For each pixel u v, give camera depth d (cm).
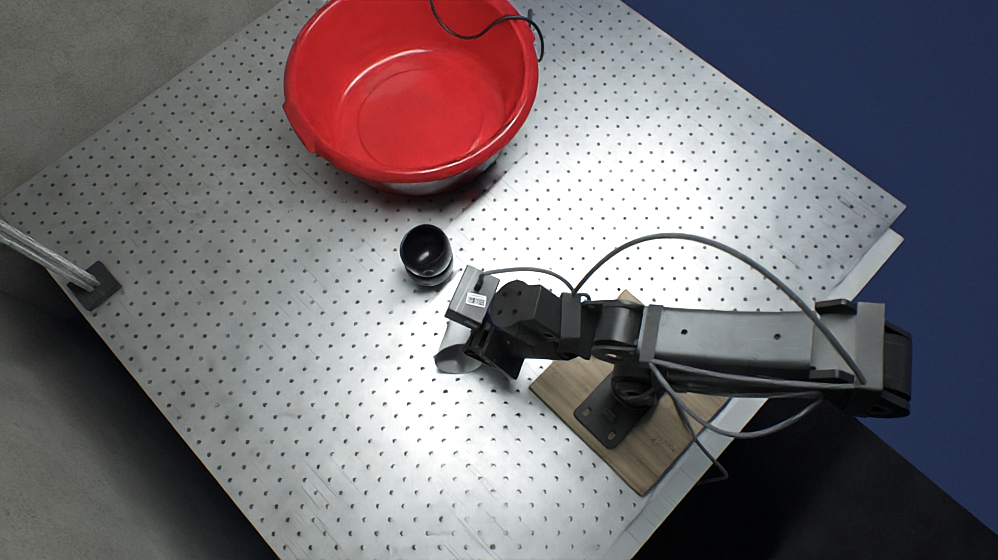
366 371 94.1
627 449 88.5
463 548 85.4
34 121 109.5
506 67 106.2
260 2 127.1
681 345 65.3
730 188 104.2
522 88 95.3
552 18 117.0
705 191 104.1
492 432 90.8
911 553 167.7
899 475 174.6
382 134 108.1
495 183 105.0
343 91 110.8
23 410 96.3
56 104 110.3
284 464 89.5
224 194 104.8
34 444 91.0
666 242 100.9
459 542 85.7
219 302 98.2
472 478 88.6
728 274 98.9
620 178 105.1
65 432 102.2
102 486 98.1
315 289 98.7
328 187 105.1
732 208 102.9
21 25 97.5
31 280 132.5
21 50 100.0
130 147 108.2
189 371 94.4
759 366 61.0
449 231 102.0
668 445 88.6
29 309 133.4
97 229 102.8
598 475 88.6
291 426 91.4
